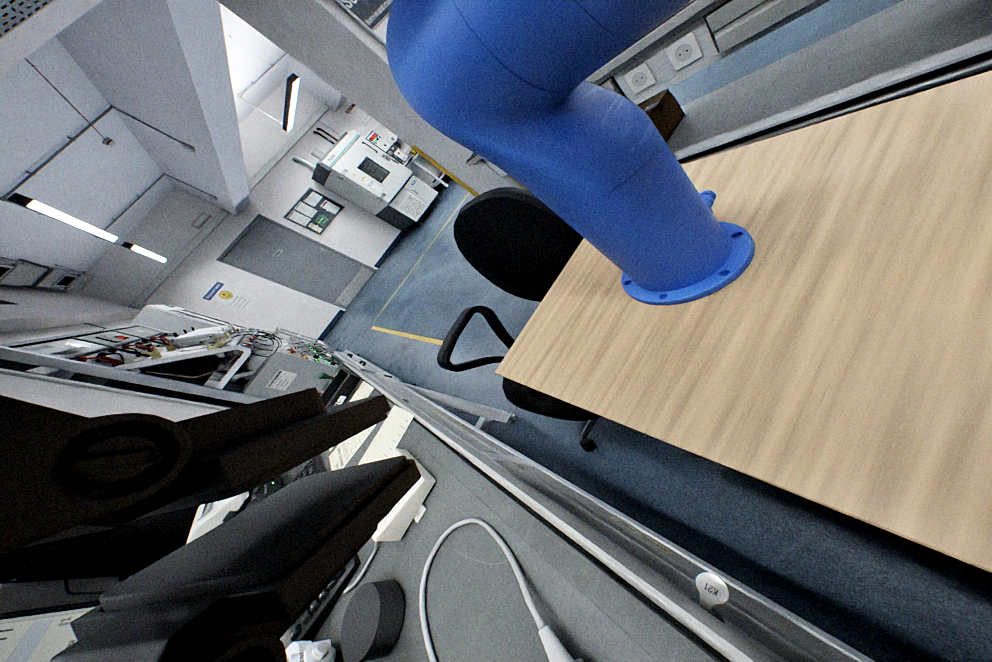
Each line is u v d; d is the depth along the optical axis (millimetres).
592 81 1160
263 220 5672
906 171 247
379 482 64
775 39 1967
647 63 1071
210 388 1856
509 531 339
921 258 211
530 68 154
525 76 159
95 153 3201
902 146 259
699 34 951
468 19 139
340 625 426
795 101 1311
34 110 2414
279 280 5914
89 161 3210
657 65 1067
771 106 1388
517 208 721
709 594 259
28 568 694
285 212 5833
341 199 6311
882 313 209
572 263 479
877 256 228
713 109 1660
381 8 1556
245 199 5174
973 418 162
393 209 6005
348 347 4720
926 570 633
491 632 293
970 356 174
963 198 214
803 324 235
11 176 2632
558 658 233
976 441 158
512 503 352
